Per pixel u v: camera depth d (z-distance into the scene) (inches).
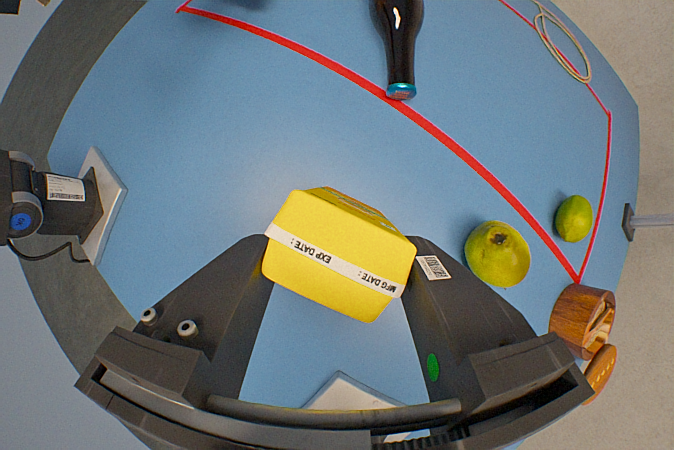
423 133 9.09
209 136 9.22
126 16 50.76
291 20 9.49
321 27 9.43
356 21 9.43
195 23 9.66
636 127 8.96
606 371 5.15
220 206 9.06
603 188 8.79
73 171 9.39
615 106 9.08
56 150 9.57
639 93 9.52
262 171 9.10
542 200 8.86
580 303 6.87
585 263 8.61
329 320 8.79
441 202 8.94
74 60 50.88
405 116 9.13
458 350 1.99
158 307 2.42
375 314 3.59
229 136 9.20
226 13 9.63
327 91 9.23
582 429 9.46
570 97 9.12
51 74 51.60
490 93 9.15
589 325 5.83
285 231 3.40
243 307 2.82
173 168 9.19
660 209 11.22
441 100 9.15
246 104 9.26
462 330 2.23
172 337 2.04
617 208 8.70
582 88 9.16
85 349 44.25
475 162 8.99
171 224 9.07
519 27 9.41
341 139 9.12
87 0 55.03
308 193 3.40
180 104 9.35
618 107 9.07
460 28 9.37
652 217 6.14
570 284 8.53
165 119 9.33
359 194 9.00
